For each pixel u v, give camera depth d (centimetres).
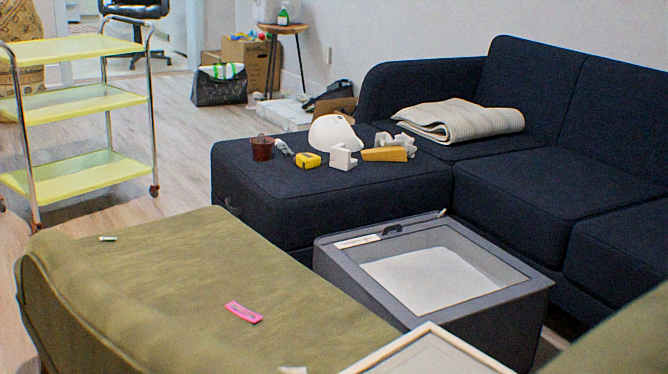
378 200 195.6
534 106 254.0
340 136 211.0
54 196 232.3
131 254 148.8
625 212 181.0
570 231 176.2
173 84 478.1
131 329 78.9
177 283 138.3
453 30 318.9
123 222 250.2
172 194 279.5
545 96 249.2
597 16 250.3
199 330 122.3
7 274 207.7
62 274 105.0
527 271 169.5
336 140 210.8
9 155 314.2
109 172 259.1
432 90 271.6
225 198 212.0
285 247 183.2
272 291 137.4
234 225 167.4
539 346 187.2
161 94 447.2
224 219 170.4
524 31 282.1
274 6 409.4
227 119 396.3
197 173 305.4
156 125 376.0
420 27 339.0
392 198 198.5
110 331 83.8
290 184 184.9
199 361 63.5
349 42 396.0
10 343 173.4
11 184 240.7
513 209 190.7
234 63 430.6
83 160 270.6
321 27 419.2
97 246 151.1
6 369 163.0
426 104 257.3
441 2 322.2
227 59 471.6
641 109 213.5
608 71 225.0
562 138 241.7
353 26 389.3
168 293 134.3
